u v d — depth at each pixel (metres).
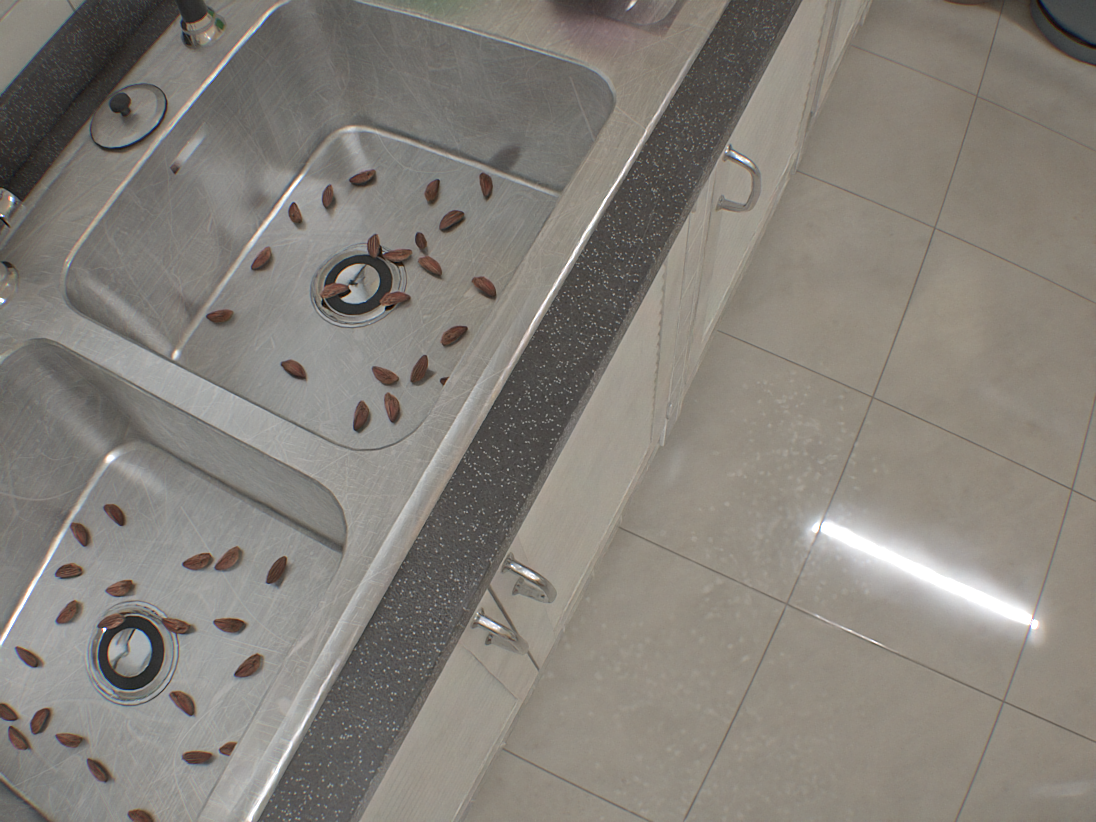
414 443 0.676
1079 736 1.333
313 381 0.928
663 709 1.417
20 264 0.770
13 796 0.779
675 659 1.445
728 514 1.524
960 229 1.693
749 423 1.580
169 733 0.807
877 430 1.557
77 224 0.780
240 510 0.883
